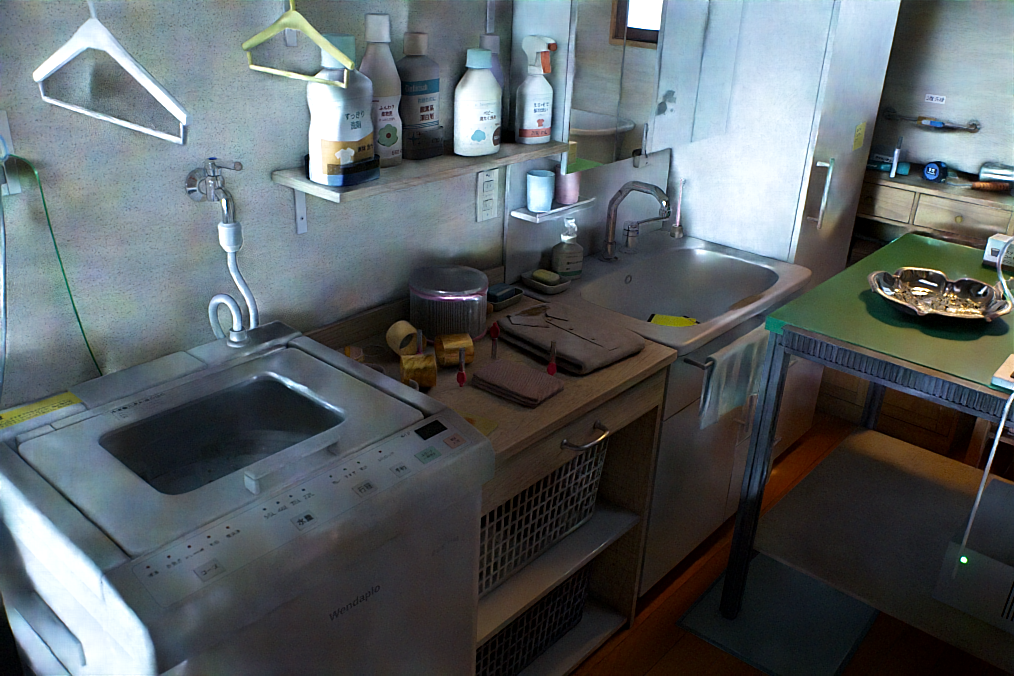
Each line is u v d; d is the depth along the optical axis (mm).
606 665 2134
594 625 2208
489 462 1309
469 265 2120
